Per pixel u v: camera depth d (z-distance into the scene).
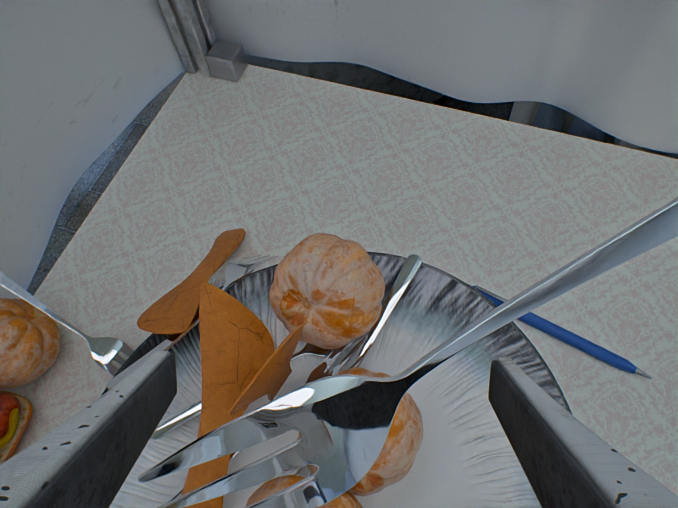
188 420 0.313
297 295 0.292
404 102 0.506
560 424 0.085
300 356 0.343
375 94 0.514
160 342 0.328
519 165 0.462
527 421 0.093
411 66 0.500
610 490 0.068
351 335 0.300
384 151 0.480
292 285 0.291
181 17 0.481
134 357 0.320
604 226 0.427
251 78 0.537
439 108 0.500
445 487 0.304
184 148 0.499
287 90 0.525
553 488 0.081
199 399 0.330
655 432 0.350
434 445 0.315
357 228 0.443
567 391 0.367
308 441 0.097
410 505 0.305
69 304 0.429
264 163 0.483
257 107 0.517
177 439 0.319
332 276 0.284
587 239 0.422
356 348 0.324
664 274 0.403
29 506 0.064
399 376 0.107
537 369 0.304
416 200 0.452
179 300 0.340
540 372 0.302
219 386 0.308
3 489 0.065
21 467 0.070
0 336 0.350
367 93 0.515
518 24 0.424
